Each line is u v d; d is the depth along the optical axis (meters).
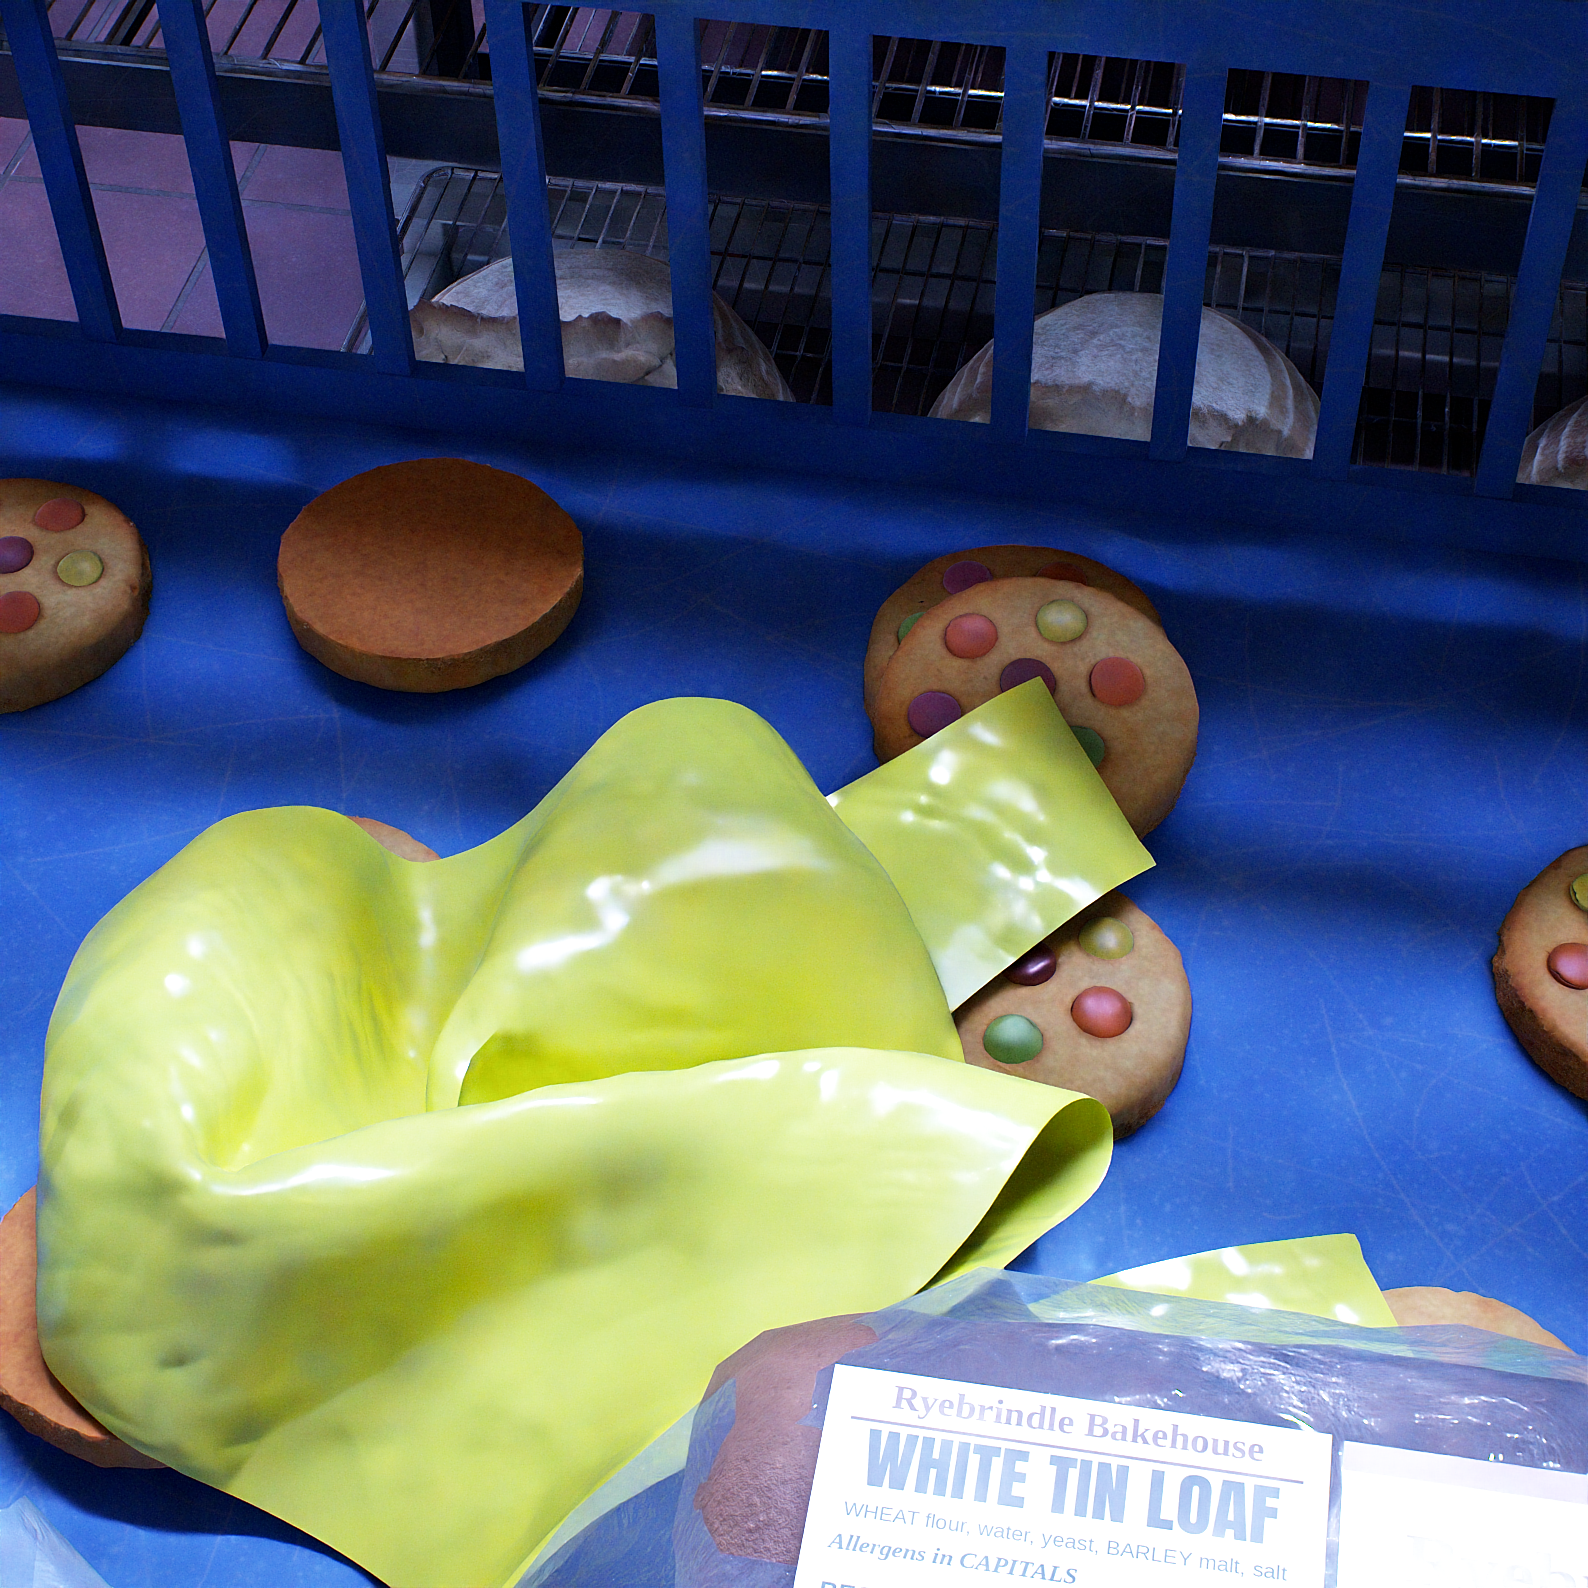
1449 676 0.765
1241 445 1.171
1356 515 0.797
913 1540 0.425
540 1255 0.593
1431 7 0.678
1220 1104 0.673
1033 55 0.710
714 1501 0.456
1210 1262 0.624
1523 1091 0.674
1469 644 0.773
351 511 0.788
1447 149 1.454
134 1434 0.594
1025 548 0.780
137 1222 0.583
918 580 0.772
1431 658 0.770
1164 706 0.718
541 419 0.828
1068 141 0.837
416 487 0.795
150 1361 0.589
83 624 0.766
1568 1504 0.428
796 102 1.507
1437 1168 0.660
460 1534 0.588
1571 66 0.683
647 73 1.512
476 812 0.739
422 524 0.784
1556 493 0.785
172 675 0.774
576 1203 0.588
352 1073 0.644
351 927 0.658
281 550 0.777
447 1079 0.613
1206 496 0.802
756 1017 0.632
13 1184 0.664
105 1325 0.590
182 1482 0.612
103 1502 0.609
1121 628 0.729
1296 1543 0.424
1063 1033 0.667
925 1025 0.632
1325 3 0.683
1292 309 1.368
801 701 0.763
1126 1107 0.659
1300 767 0.744
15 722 0.763
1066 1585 0.420
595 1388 0.587
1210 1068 0.680
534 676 0.771
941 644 0.729
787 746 0.674
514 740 0.756
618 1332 0.589
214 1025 0.611
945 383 1.677
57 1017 0.639
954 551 0.801
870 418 0.811
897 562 0.799
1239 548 0.800
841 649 0.776
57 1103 0.614
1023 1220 0.580
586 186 1.446
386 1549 0.594
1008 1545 0.424
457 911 0.690
